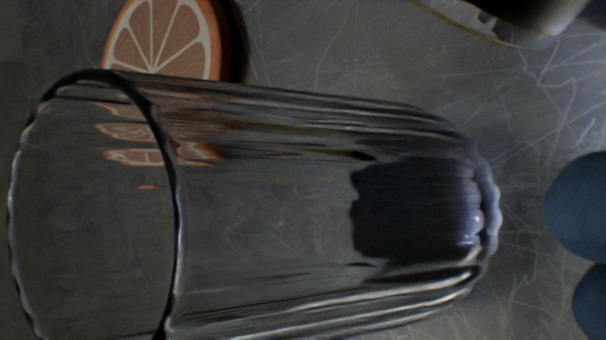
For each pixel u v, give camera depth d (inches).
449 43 8.37
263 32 10.45
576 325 7.36
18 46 32.77
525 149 7.74
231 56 10.77
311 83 9.82
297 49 10.00
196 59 10.99
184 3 11.18
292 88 10.06
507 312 7.89
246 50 10.69
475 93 8.15
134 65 12.11
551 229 3.72
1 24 30.25
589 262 7.27
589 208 3.46
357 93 9.29
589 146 7.27
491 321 8.02
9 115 34.00
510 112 7.86
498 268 7.96
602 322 3.88
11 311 31.89
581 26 7.31
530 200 7.71
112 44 12.54
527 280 7.73
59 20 14.43
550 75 7.55
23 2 15.52
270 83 10.35
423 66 8.62
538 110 7.64
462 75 8.26
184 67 11.18
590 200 3.46
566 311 7.43
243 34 10.73
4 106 33.94
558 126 7.49
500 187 7.95
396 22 8.87
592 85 7.24
